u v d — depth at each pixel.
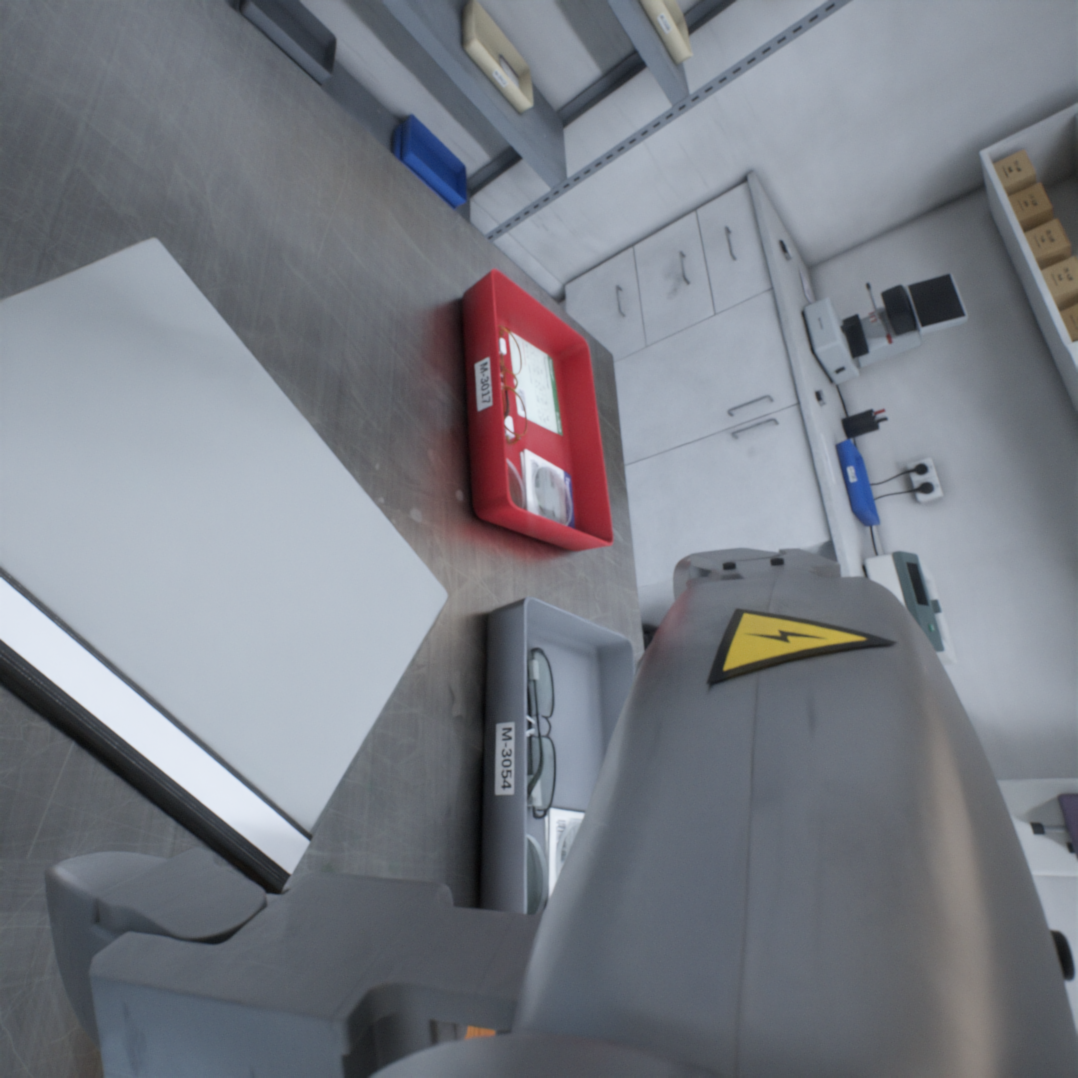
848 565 1.745
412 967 0.068
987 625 2.031
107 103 0.403
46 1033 0.266
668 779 0.060
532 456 0.659
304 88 0.552
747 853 0.051
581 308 2.704
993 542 2.085
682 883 0.051
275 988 0.067
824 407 2.136
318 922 0.078
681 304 2.379
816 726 0.059
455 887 0.447
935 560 2.172
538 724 0.541
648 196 2.440
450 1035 0.082
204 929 0.079
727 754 0.059
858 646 0.068
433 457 0.553
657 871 0.052
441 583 0.518
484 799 0.483
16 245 0.339
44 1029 0.266
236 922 0.079
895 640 0.070
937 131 2.226
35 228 0.349
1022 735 1.902
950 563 2.142
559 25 1.898
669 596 2.260
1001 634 2.003
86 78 0.397
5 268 0.332
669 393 2.297
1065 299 1.943
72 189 0.371
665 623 0.091
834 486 1.894
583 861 0.058
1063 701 1.868
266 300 0.458
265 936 0.076
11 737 0.283
